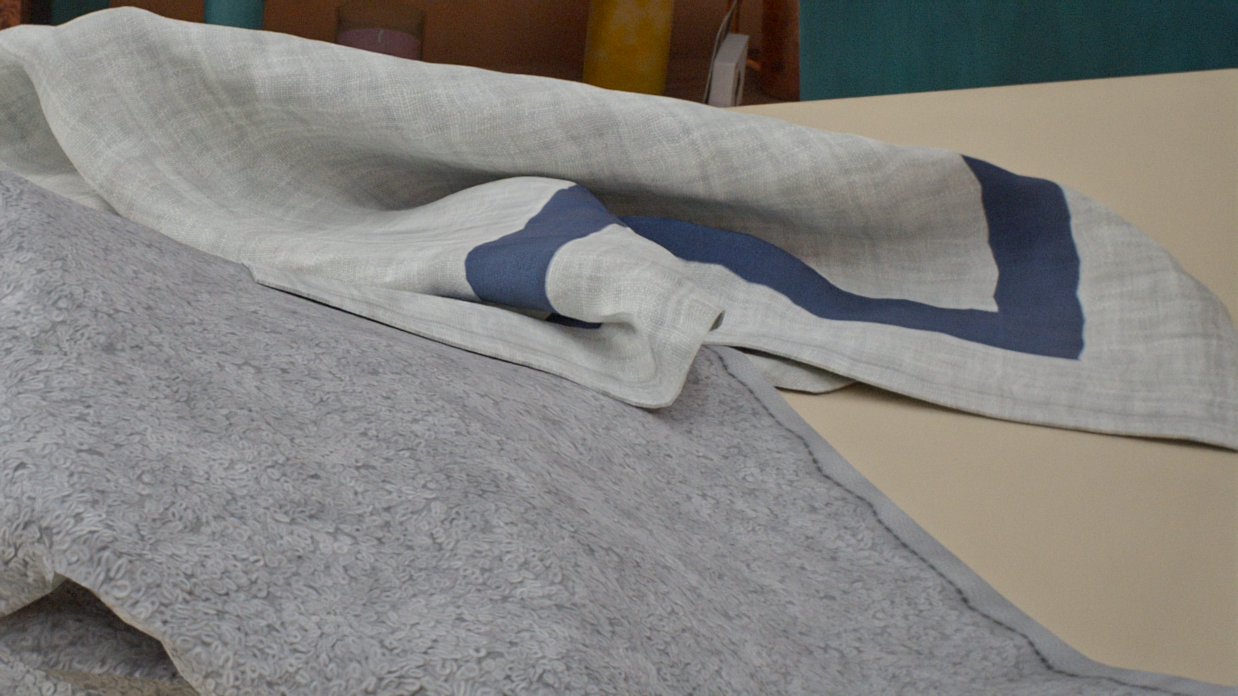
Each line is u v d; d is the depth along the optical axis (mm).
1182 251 644
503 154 583
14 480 384
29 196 448
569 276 512
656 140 582
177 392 413
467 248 530
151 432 400
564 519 414
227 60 581
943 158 593
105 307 427
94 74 577
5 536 381
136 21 585
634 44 2300
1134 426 545
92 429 395
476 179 607
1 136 604
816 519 479
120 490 384
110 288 434
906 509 508
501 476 418
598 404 487
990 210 599
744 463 493
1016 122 727
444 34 2380
